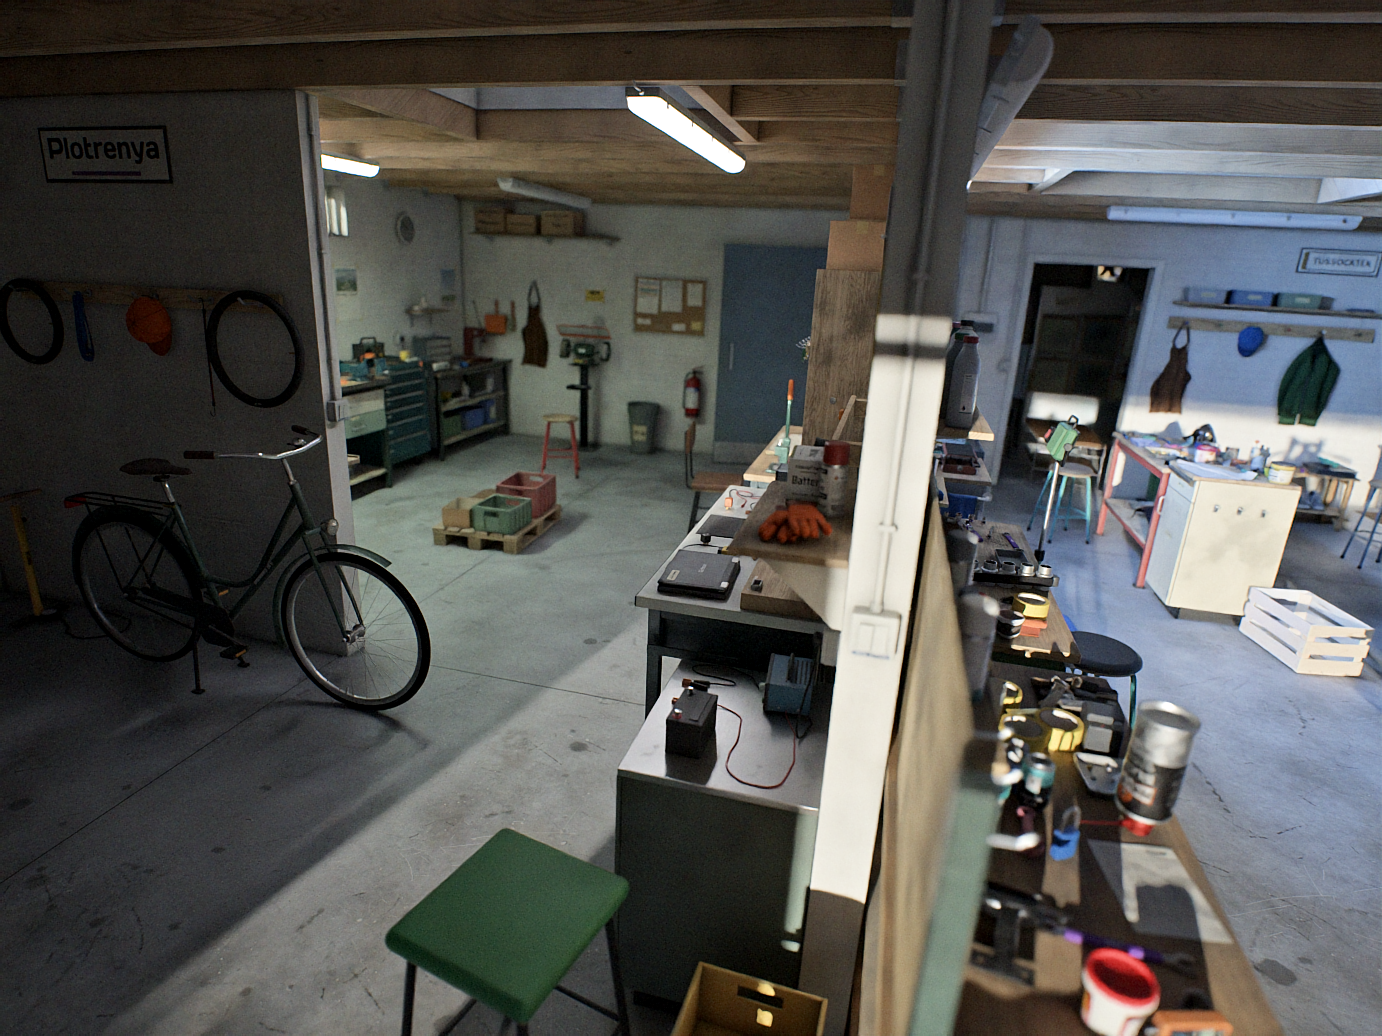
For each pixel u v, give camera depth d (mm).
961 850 660
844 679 1547
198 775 2760
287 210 3055
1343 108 2571
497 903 1519
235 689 3318
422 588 4439
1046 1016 1046
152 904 2201
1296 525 6560
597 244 7700
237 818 2561
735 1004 1660
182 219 3191
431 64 2714
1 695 3172
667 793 1752
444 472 6874
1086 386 10579
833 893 1702
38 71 3131
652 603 2291
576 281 7863
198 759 2847
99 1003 1897
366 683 3194
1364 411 6434
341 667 3543
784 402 7488
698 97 2761
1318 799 2926
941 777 866
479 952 1407
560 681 3523
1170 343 6667
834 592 1564
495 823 2607
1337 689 3779
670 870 1814
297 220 3057
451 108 3721
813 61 2408
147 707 3151
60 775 2714
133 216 3249
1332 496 6677
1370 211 5044
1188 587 4454
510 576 4672
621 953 1930
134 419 3565
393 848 2471
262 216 3091
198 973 1997
